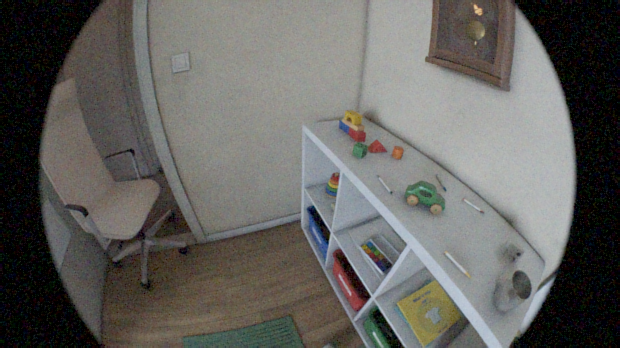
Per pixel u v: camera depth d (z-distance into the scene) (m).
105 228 0.702
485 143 0.501
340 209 0.827
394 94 0.857
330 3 0.746
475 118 0.517
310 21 0.775
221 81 0.792
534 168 0.332
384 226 0.921
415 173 0.648
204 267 1.096
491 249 0.365
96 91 1.118
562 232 0.220
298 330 0.834
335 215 0.840
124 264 0.971
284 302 0.964
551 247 0.254
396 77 0.814
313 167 1.115
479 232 0.417
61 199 0.561
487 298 0.261
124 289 0.819
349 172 0.658
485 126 0.487
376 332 0.683
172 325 0.743
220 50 0.714
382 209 0.527
